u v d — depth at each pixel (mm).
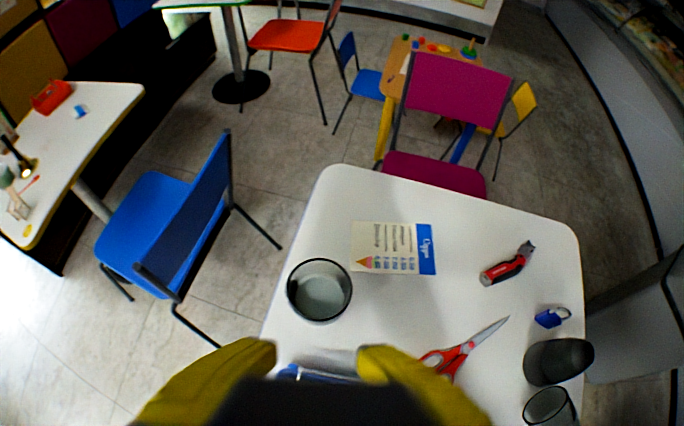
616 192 1629
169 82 1669
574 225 1457
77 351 960
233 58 1696
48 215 519
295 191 1481
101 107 715
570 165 1719
